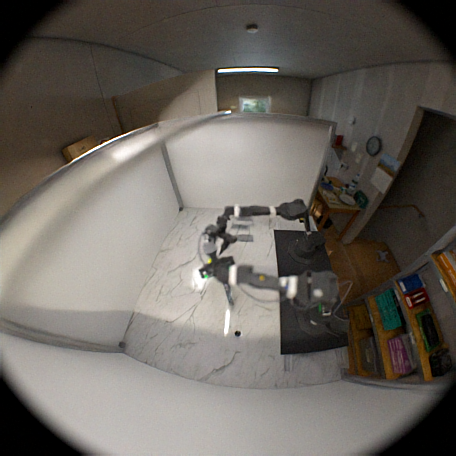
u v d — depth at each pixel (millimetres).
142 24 394
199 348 536
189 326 618
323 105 2115
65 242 326
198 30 644
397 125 758
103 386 156
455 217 551
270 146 859
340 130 1790
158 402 190
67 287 310
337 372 368
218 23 569
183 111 908
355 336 930
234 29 670
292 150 853
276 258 865
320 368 406
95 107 654
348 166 1750
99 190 83
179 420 140
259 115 710
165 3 265
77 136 593
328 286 327
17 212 150
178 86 767
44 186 231
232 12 437
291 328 555
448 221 651
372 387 178
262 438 100
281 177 1011
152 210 895
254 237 1039
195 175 1085
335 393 236
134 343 520
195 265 893
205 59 1390
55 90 316
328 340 476
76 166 333
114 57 591
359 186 1546
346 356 414
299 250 818
